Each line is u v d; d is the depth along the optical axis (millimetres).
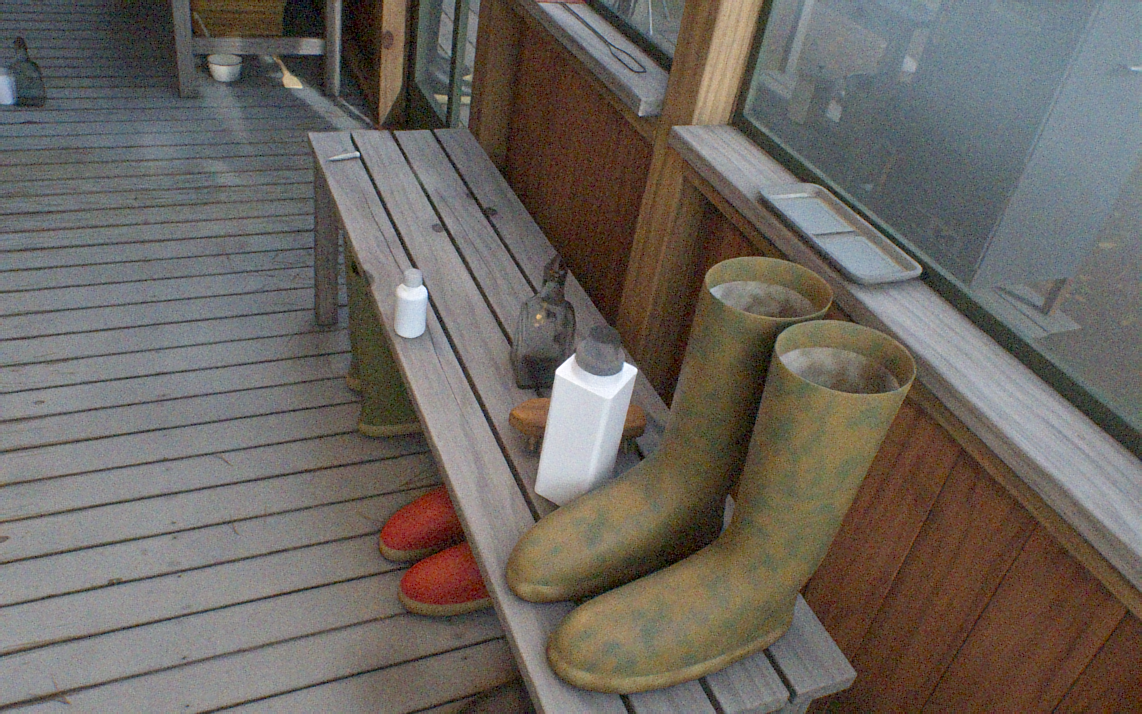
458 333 1426
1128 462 805
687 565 972
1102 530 740
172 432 1779
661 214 1401
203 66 3231
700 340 935
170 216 2409
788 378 819
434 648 1478
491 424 1282
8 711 1296
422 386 1311
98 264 2195
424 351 1377
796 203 1123
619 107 1489
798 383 812
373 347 1708
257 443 1788
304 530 1632
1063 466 787
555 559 1014
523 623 1011
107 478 1664
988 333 944
